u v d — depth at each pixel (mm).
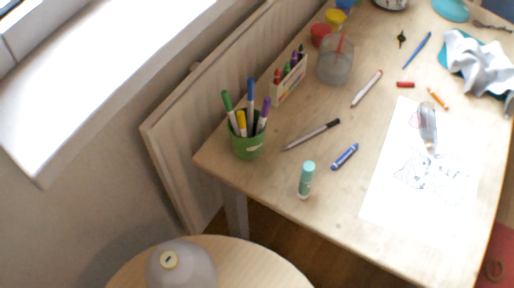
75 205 574
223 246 607
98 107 330
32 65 366
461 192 625
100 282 748
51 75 355
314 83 780
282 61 818
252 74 819
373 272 1047
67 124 317
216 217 1166
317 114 733
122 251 782
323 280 1042
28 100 336
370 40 859
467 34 884
